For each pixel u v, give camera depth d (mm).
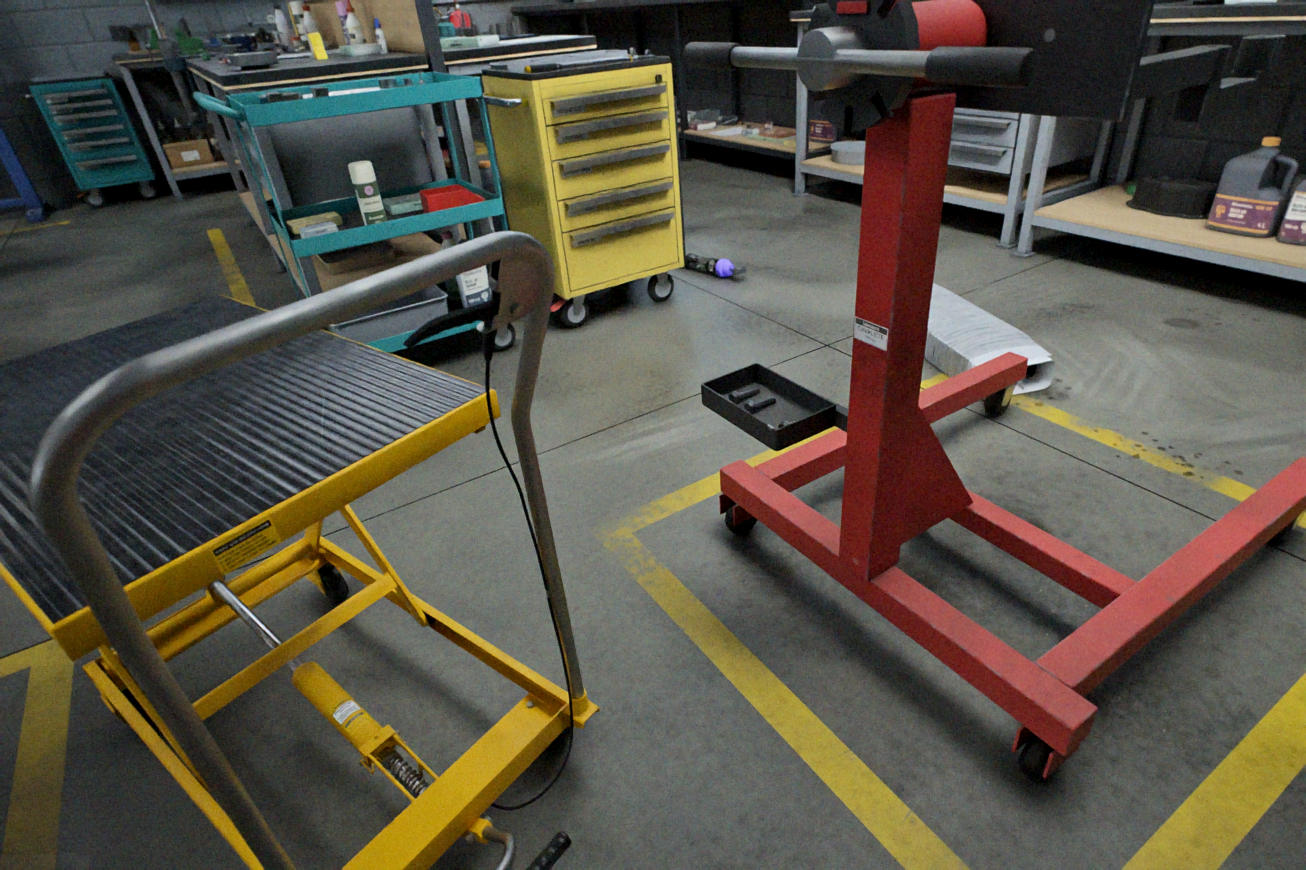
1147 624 1106
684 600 1440
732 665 1294
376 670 1338
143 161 5396
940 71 653
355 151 2467
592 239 2493
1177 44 2903
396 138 2520
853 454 1136
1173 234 2538
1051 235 3212
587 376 2315
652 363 2365
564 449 1951
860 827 1032
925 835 1016
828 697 1223
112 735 1254
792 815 1053
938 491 1292
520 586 1506
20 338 2954
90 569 457
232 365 978
